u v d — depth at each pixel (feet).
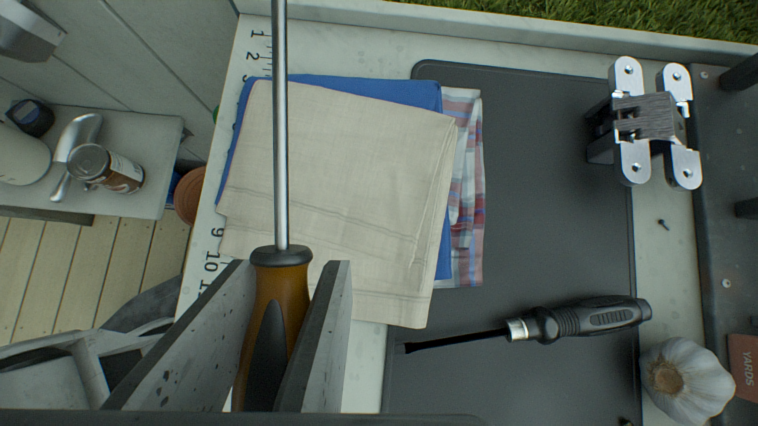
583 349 0.872
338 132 0.883
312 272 0.855
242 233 0.874
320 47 1.025
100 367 1.842
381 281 0.854
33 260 3.703
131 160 2.315
